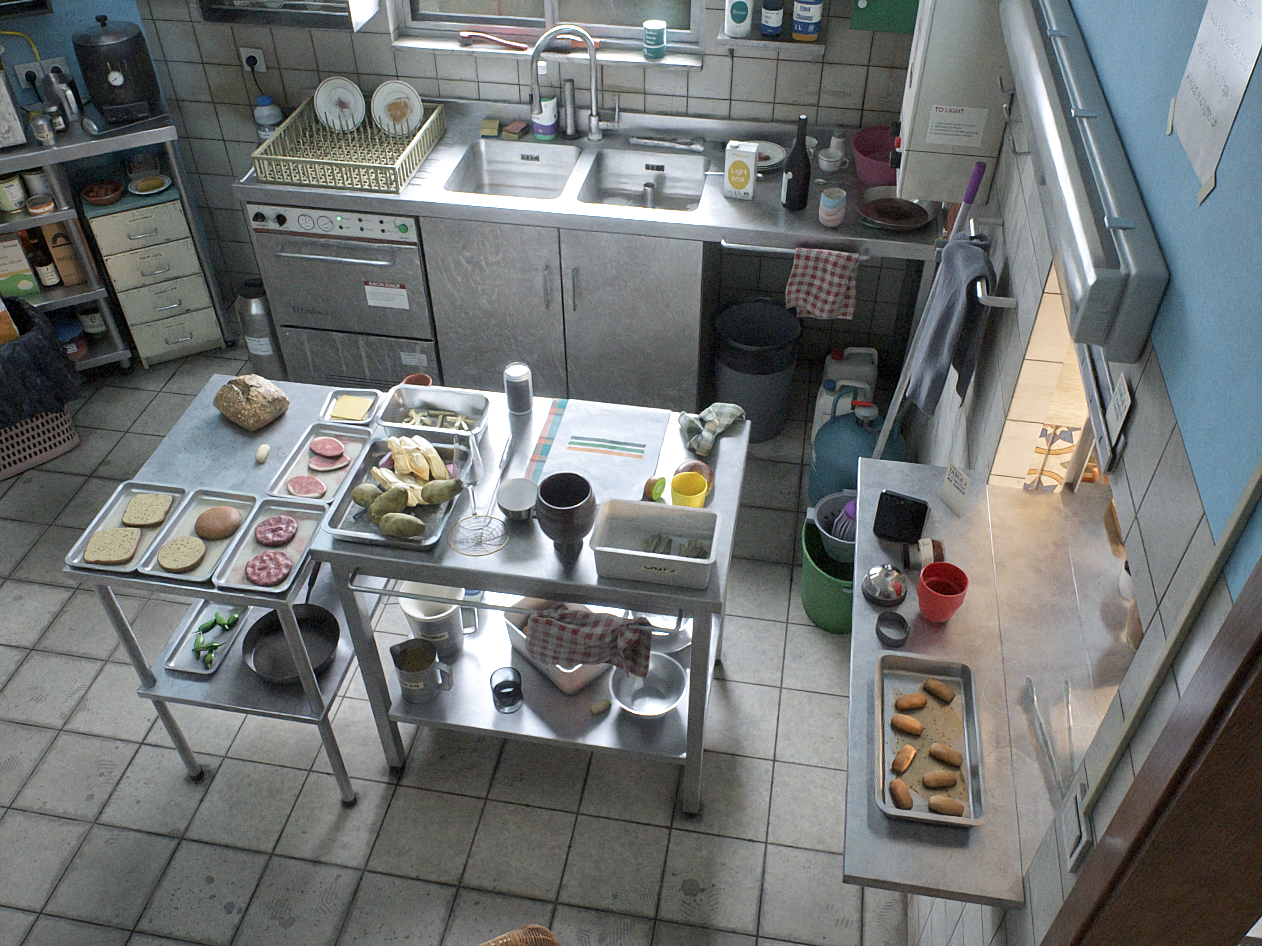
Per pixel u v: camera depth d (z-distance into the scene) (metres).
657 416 2.626
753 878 2.699
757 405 3.814
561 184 3.854
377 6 3.635
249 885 2.678
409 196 3.458
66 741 2.987
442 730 3.022
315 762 2.943
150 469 2.548
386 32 3.724
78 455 3.889
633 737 2.691
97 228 3.842
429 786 2.890
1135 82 1.520
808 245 3.310
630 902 2.651
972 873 1.627
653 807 2.846
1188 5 1.327
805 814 2.831
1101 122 1.592
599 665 2.794
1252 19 1.116
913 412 3.735
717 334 3.696
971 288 2.391
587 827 2.802
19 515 3.657
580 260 3.495
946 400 2.992
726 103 3.690
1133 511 1.322
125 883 2.679
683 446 2.555
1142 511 1.290
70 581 3.433
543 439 2.570
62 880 2.683
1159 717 1.158
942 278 2.421
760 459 3.884
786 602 3.379
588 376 3.810
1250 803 1.055
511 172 3.854
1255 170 1.070
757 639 3.269
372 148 3.691
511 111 3.822
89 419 4.042
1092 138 1.557
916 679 1.892
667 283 3.497
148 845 2.756
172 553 2.316
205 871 2.705
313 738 3.000
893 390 4.189
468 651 2.891
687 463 2.464
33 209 3.703
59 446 3.852
